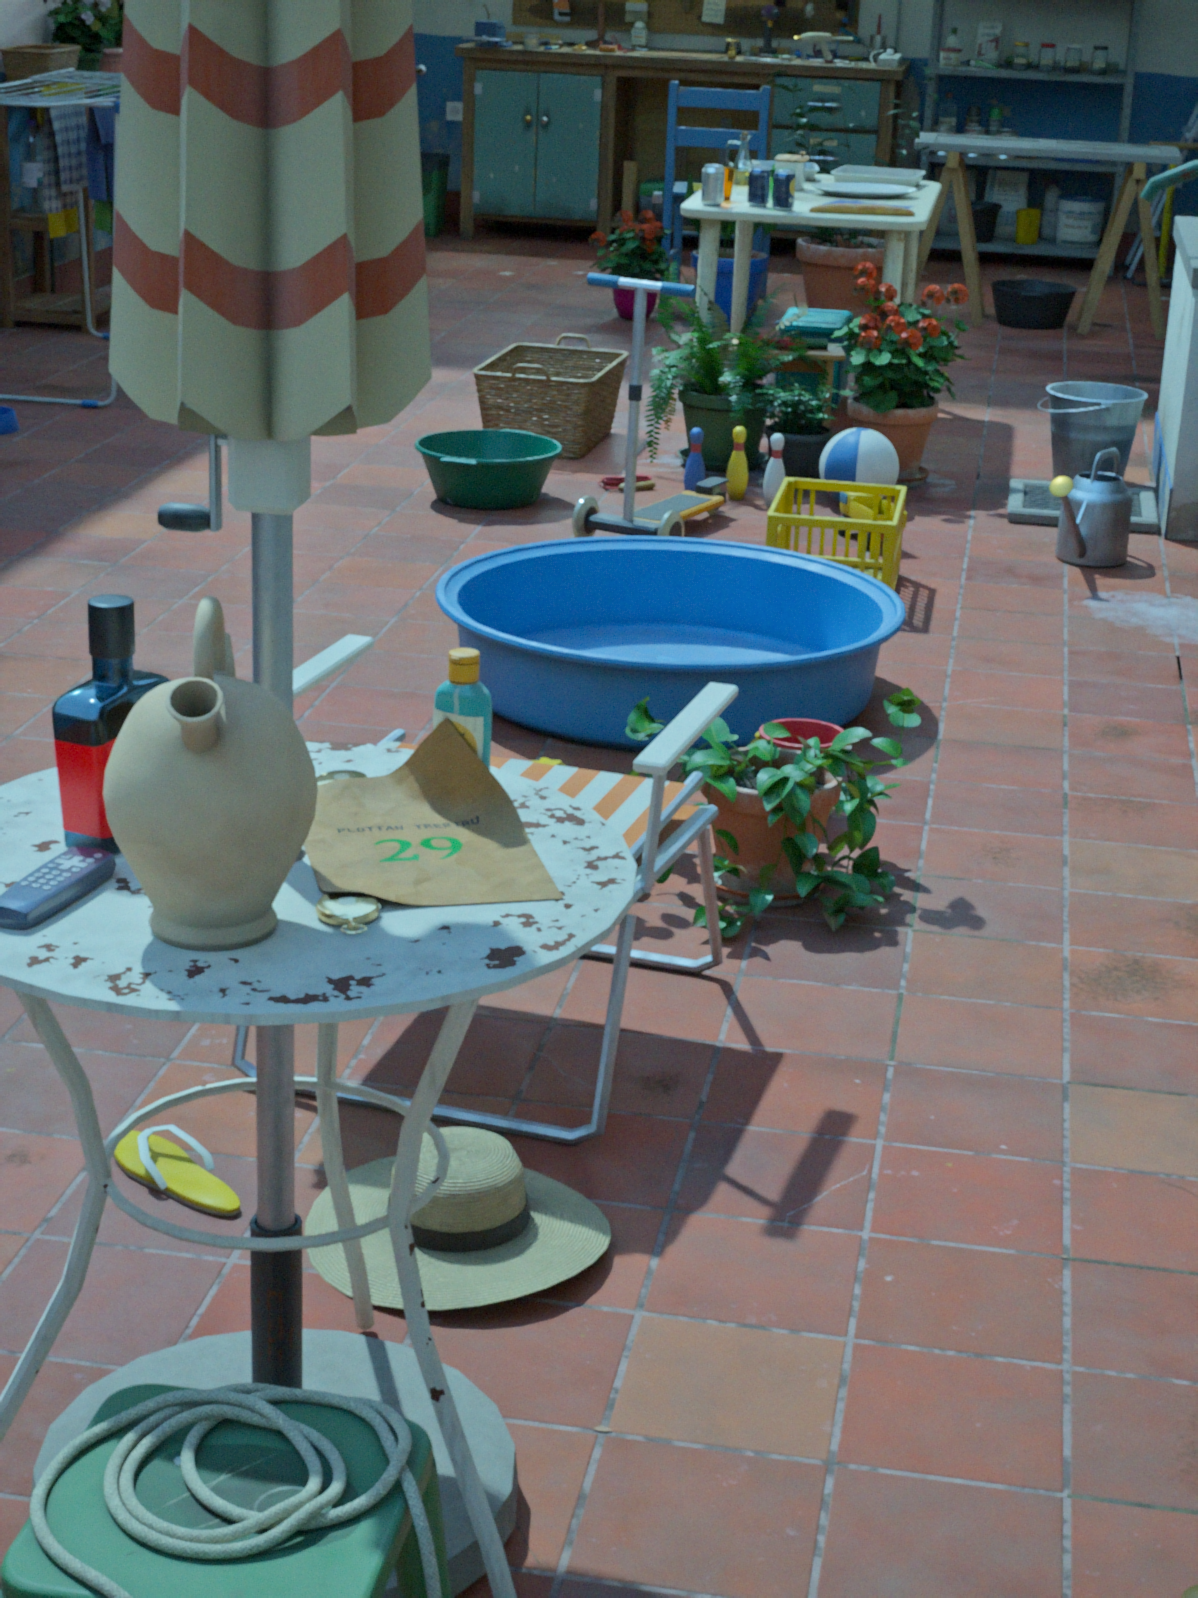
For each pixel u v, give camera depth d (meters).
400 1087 3.487
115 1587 1.819
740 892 4.139
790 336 7.293
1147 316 10.224
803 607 5.490
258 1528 1.885
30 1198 3.156
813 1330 2.939
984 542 6.548
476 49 11.211
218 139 2.020
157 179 2.099
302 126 2.026
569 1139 3.334
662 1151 3.338
